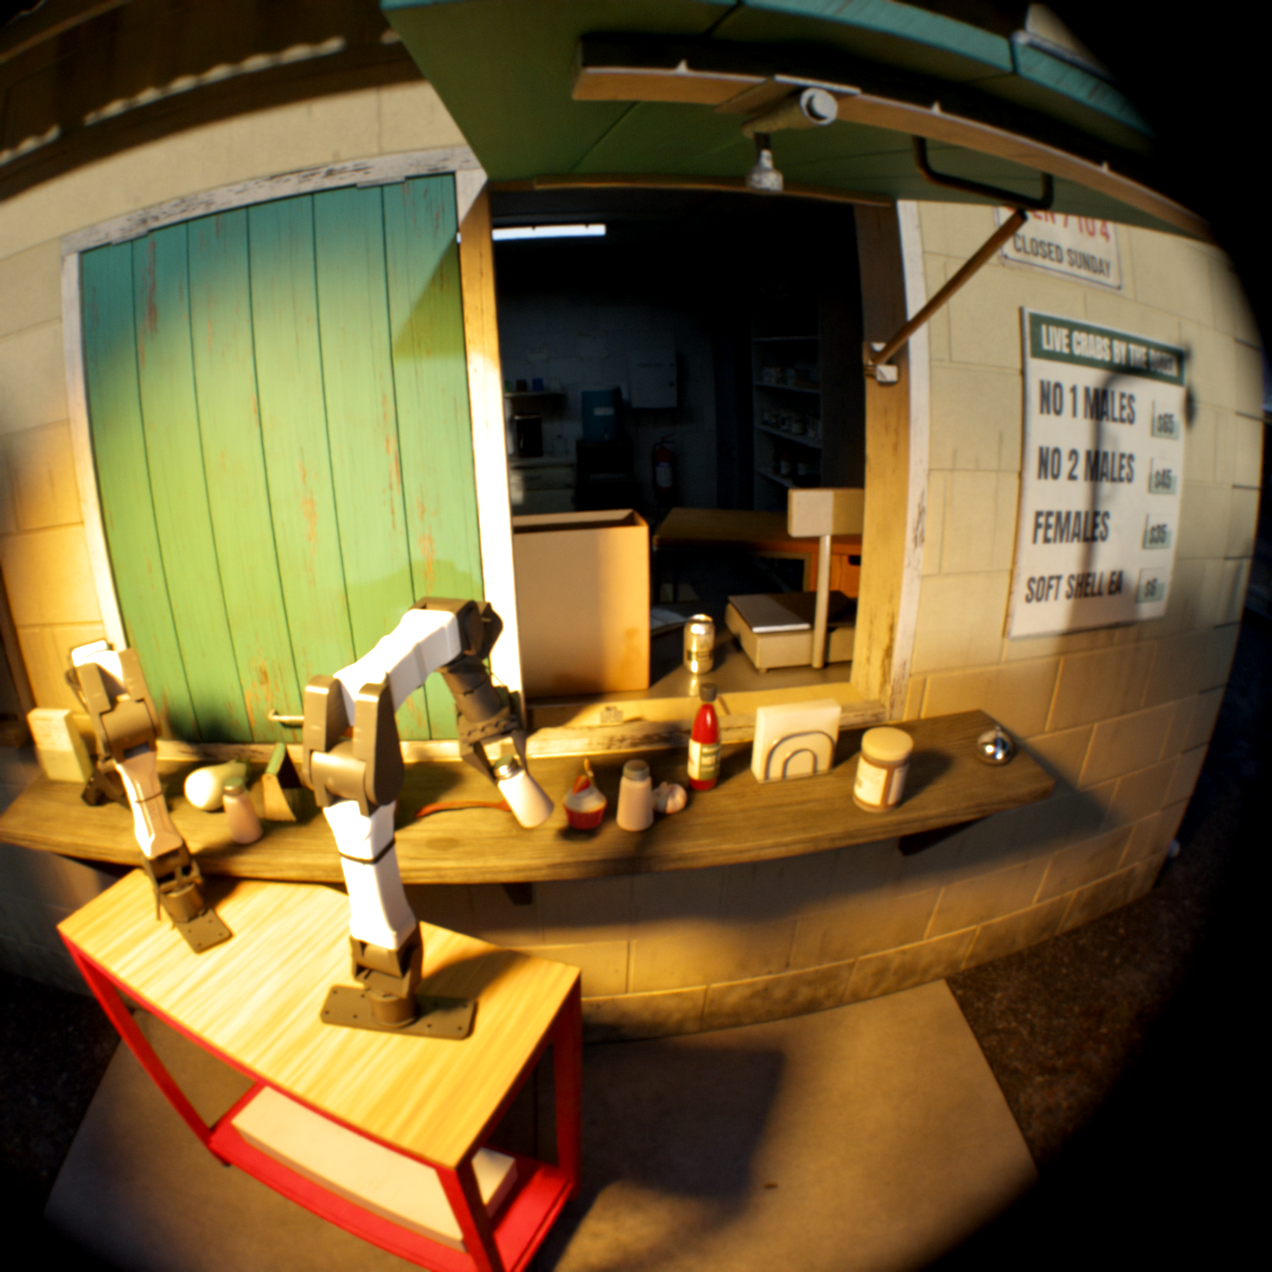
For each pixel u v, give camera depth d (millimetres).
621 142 569
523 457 5381
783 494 5059
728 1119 1312
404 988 773
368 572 1252
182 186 1027
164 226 1063
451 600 907
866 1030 1483
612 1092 1451
